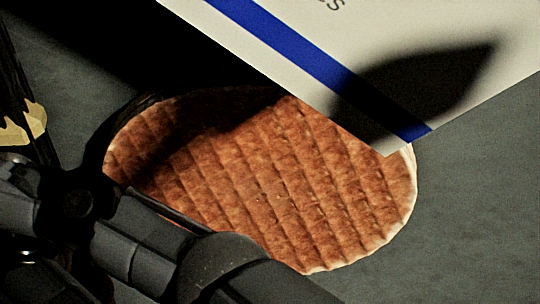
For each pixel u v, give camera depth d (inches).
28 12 12.52
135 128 13.28
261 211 14.26
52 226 9.62
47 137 13.64
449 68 10.26
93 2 12.39
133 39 12.74
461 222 14.73
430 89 10.45
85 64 13.03
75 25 12.63
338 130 13.17
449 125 13.50
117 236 9.41
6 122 13.11
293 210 14.23
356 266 15.46
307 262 14.95
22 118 12.97
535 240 14.93
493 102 13.21
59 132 13.84
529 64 10.19
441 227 14.82
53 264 10.01
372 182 13.82
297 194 14.01
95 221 9.52
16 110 12.89
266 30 10.03
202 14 9.93
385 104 10.61
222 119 13.13
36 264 10.03
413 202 14.04
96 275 11.91
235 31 10.05
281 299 8.71
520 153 13.79
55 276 9.83
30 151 13.39
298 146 13.40
